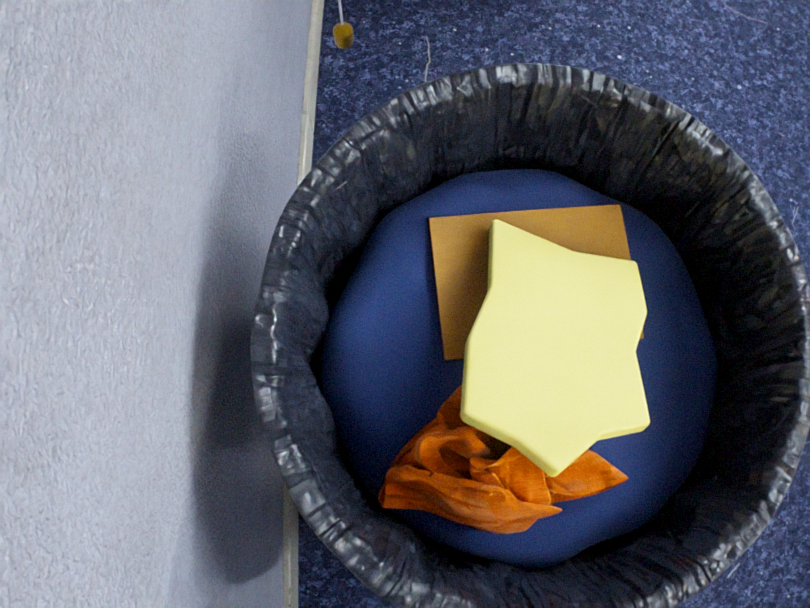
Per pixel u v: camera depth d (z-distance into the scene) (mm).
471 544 518
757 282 500
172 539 436
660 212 599
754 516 419
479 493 444
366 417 536
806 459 988
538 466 443
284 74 872
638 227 572
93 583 302
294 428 456
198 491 507
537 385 465
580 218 565
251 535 697
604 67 1155
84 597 289
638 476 520
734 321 536
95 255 324
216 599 539
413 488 507
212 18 511
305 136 1037
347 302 565
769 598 933
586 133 552
